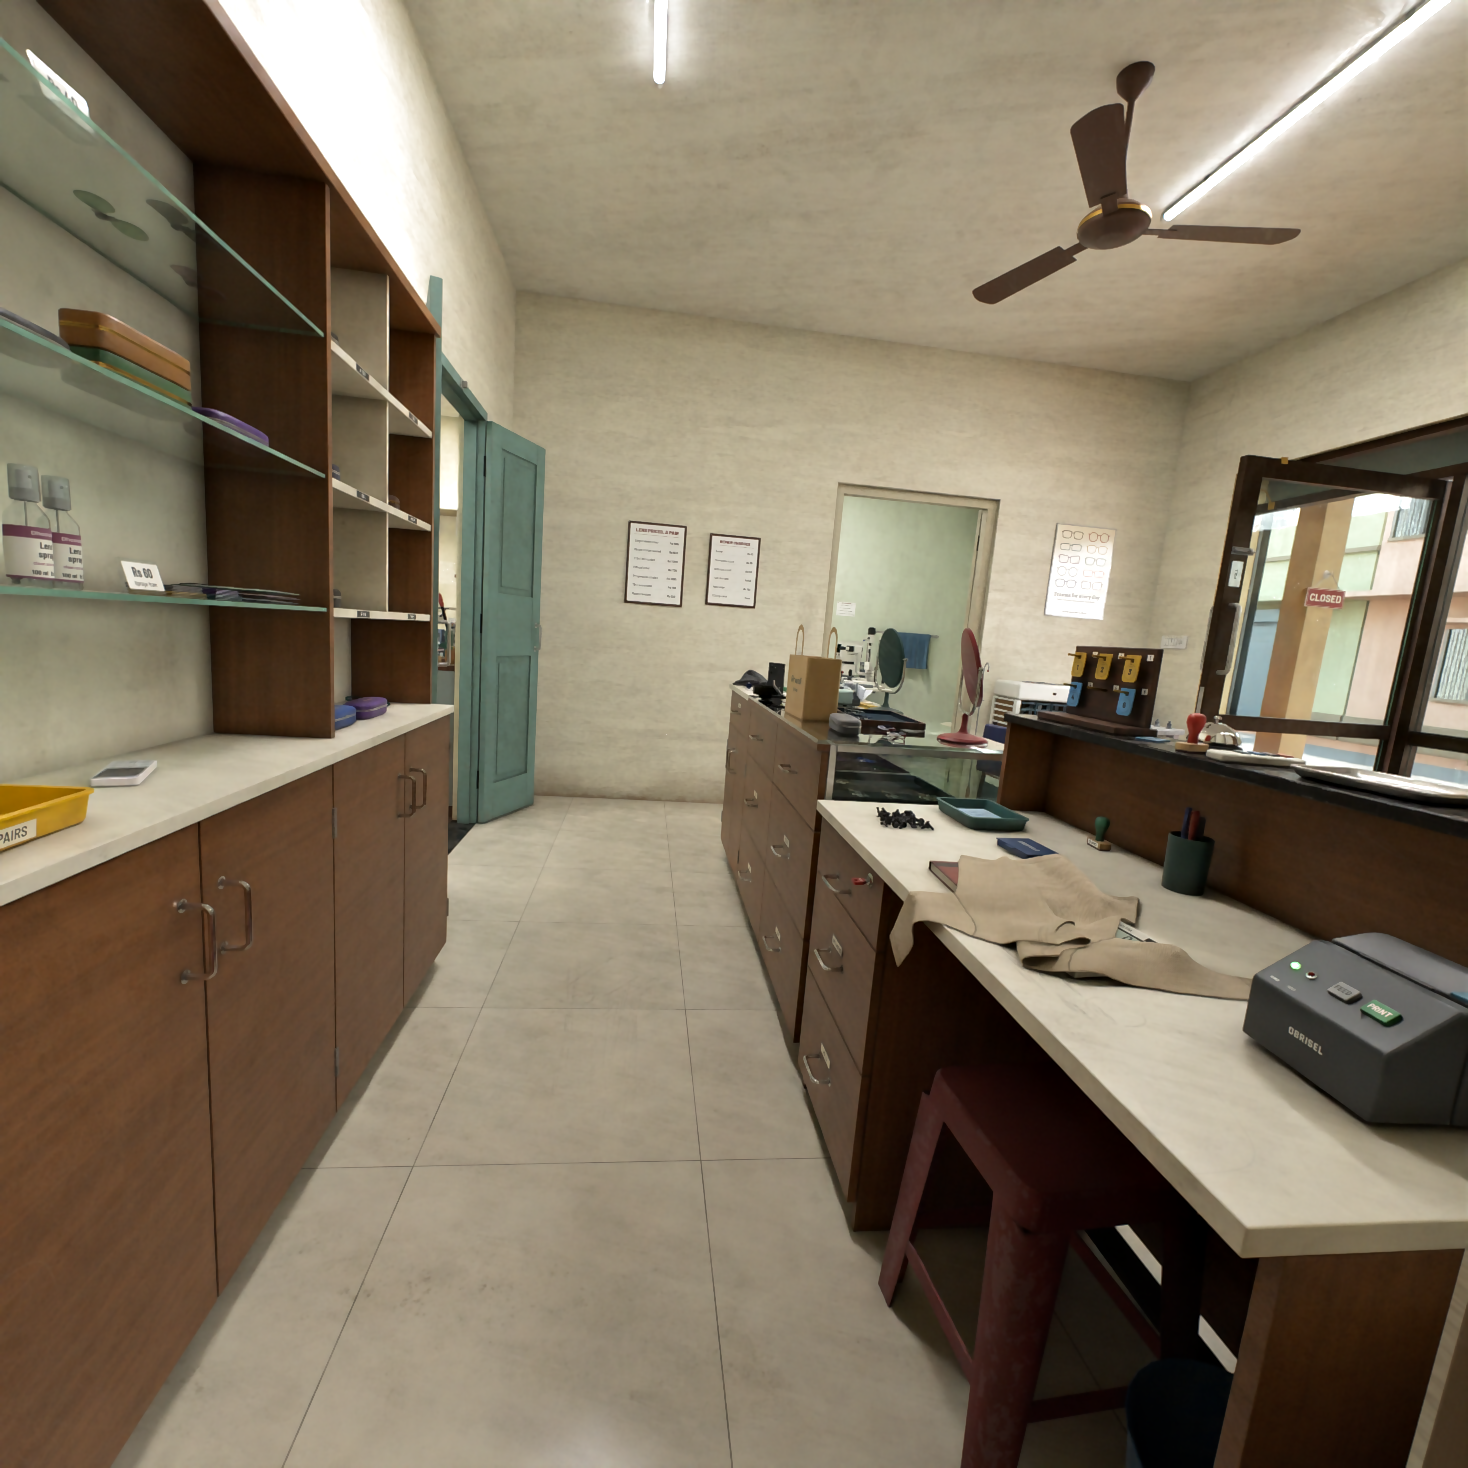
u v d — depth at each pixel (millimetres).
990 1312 923
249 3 1382
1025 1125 1009
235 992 1028
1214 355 4139
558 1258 1227
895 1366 1086
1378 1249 484
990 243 3188
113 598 826
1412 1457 390
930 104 2404
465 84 2475
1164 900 1116
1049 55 2173
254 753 1229
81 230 1008
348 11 1793
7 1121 656
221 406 1300
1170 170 2633
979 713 4741
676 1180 1421
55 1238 721
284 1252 1198
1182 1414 862
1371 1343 498
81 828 781
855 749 1688
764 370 4226
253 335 1288
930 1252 1297
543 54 2318
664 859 3412
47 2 918
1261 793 1113
